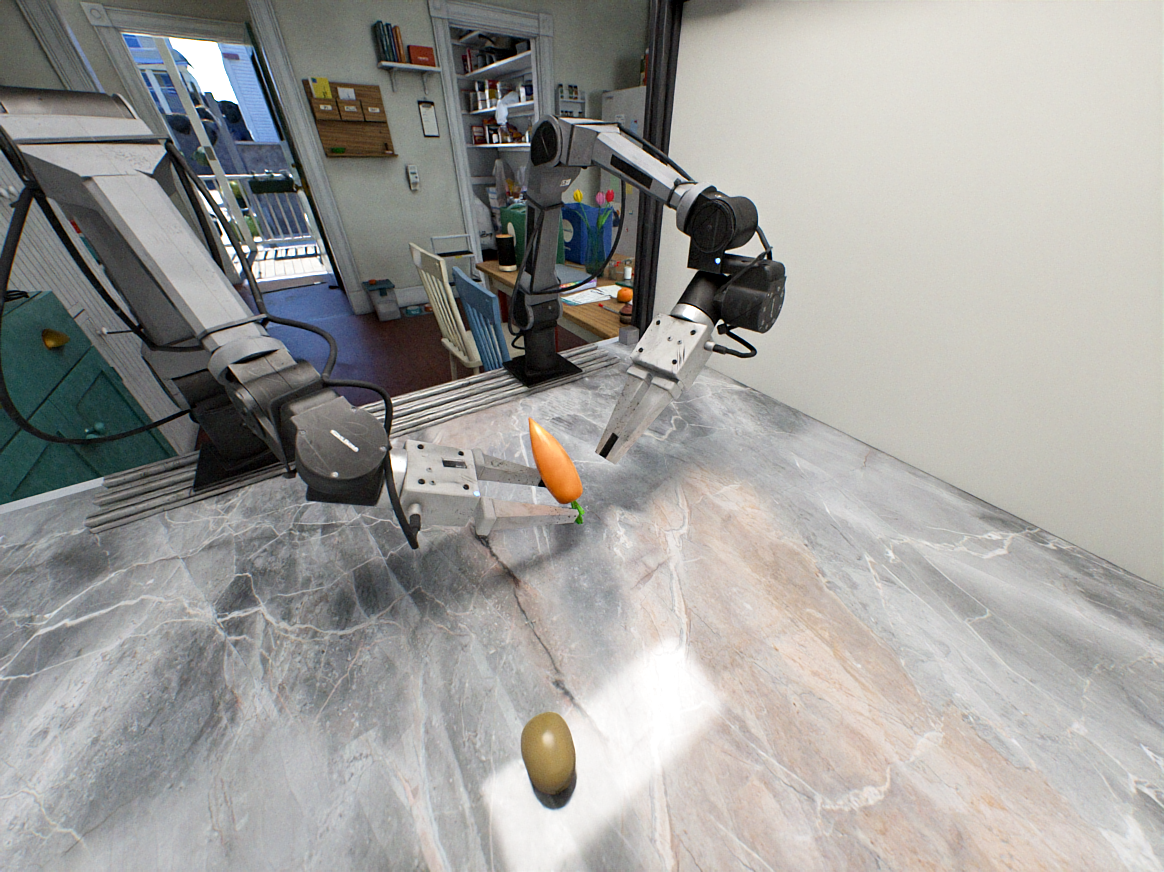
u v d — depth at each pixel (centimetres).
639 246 89.7
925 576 45.5
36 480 84.8
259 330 33.4
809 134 58.4
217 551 47.4
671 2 66.0
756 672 36.9
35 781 29.9
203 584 43.8
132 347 168.5
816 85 55.7
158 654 37.7
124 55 327.3
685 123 74.4
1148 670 37.2
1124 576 45.7
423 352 291.8
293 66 265.7
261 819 28.4
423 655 37.9
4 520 51.0
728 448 65.1
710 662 37.6
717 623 40.8
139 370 167.0
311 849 27.2
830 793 29.9
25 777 30.1
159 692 35.0
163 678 35.9
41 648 37.9
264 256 551.2
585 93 371.7
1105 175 38.7
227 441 54.9
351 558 46.9
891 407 61.5
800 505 54.7
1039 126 41.0
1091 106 38.1
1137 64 35.4
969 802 29.5
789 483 58.3
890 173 52.3
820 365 68.5
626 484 57.8
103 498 51.6
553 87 359.1
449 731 32.9
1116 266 40.0
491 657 37.8
